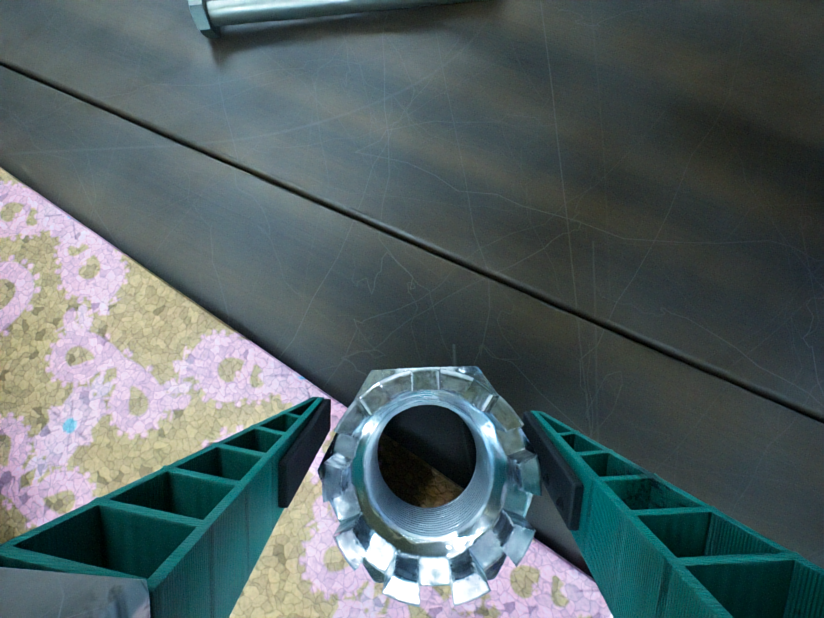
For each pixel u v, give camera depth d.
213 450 0.065
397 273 0.120
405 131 0.133
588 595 0.093
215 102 0.139
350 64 0.141
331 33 0.145
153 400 0.109
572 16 0.141
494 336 0.114
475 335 0.114
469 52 0.140
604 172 0.125
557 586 0.094
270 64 0.142
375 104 0.136
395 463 0.102
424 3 0.141
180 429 0.107
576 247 0.119
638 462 0.104
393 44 0.142
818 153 0.124
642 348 0.111
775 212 0.119
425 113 0.134
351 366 0.114
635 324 0.113
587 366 0.111
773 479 0.101
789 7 0.138
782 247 0.117
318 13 0.141
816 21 0.136
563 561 0.095
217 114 0.138
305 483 0.102
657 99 0.131
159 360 0.112
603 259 0.118
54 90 0.144
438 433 0.108
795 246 0.116
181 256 0.125
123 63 0.146
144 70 0.144
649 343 0.113
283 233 0.125
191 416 0.108
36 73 0.147
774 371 0.108
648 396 0.108
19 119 0.141
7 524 0.103
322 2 0.138
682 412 0.106
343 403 0.111
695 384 0.108
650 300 0.114
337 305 0.118
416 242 0.124
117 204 0.131
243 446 0.072
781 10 0.138
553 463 0.074
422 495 0.100
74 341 0.115
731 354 0.110
